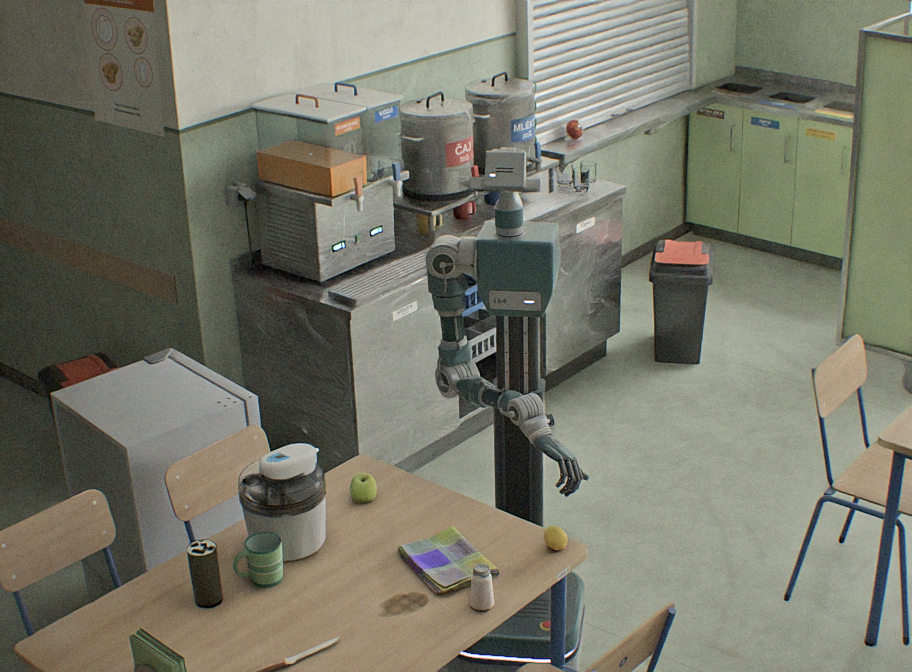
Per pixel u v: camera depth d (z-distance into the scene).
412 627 3.083
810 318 6.448
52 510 3.453
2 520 4.985
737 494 5.004
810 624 4.252
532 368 3.769
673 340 5.984
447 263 3.488
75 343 5.592
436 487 3.653
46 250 5.477
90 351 5.531
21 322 5.852
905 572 4.027
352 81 5.207
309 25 4.950
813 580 4.474
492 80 5.375
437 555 3.328
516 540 3.403
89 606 3.182
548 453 3.316
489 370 5.720
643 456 5.293
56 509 3.462
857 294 5.697
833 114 6.706
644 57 6.695
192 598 3.208
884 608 4.305
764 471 5.149
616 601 4.422
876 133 5.369
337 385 4.808
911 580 4.439
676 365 6.024
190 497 3.689
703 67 7.256
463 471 5.236
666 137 7.137
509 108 5.337
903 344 5.630
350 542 3.418
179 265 4.888
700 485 5.075
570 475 3.300
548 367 5.686
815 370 4.055
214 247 4.885
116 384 4.076
